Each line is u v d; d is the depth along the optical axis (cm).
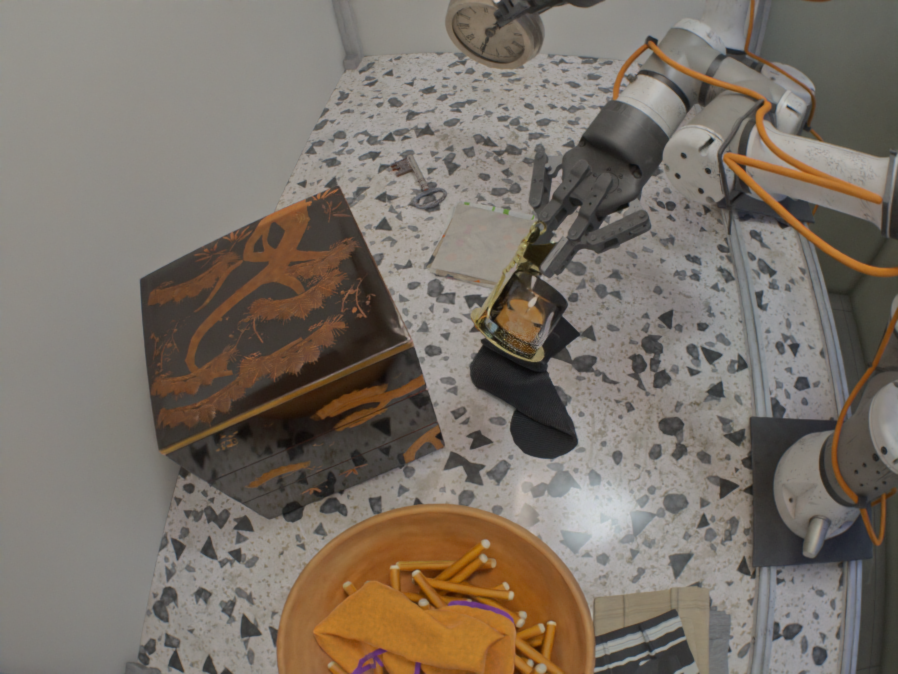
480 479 61.2
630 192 45.1
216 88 63.9
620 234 45.2
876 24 72.8
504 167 85.3
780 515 51.2
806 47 86.7
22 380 38.7
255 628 54.6
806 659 44.2
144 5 45.3
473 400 66.1
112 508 51.7
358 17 100.0
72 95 39.4
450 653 43.0
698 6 82.9
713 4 57.7
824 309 63.8
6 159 33.3
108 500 51.1
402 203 83.6
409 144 90.8
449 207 82.0
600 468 60.0
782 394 61.0
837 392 57.8
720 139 35.4
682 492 57.2
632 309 69.7
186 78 57.0
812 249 68.9
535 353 48.7
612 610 51.2
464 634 43.6
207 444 42.3
